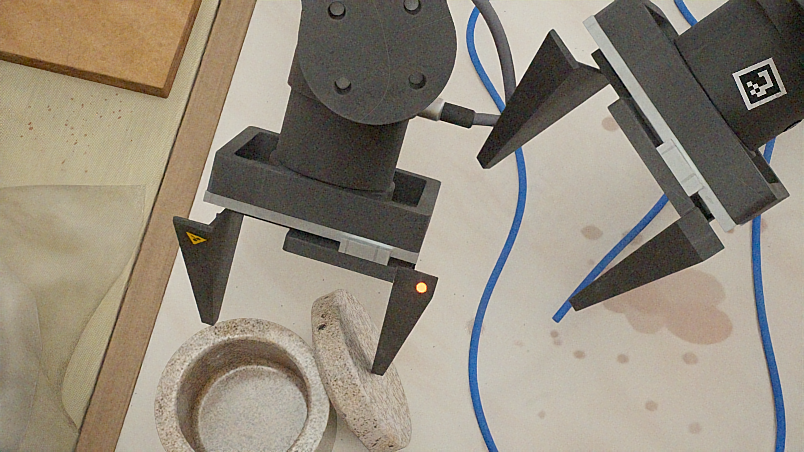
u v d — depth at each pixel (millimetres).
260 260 723
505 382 697
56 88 761
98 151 747
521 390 695
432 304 713
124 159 745
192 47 770
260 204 554
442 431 688
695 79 482
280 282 718
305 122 551
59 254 725
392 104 473
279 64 765
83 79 763
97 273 721
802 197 732
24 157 746
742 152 472
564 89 518
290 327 709
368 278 718
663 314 709
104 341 709
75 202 736
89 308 714
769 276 716
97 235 729
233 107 756
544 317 709
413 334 707
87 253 725
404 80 470
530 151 744
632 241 724
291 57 767
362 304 713
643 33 484
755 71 473
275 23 775
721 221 477
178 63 762
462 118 564
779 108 479
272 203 553
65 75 764
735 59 476
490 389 696
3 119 755
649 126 497
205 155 748
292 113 557
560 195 734
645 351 702
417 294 558
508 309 711
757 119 481
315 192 550
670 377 697
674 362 700
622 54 487
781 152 742
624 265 520
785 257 720
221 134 750
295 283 718
